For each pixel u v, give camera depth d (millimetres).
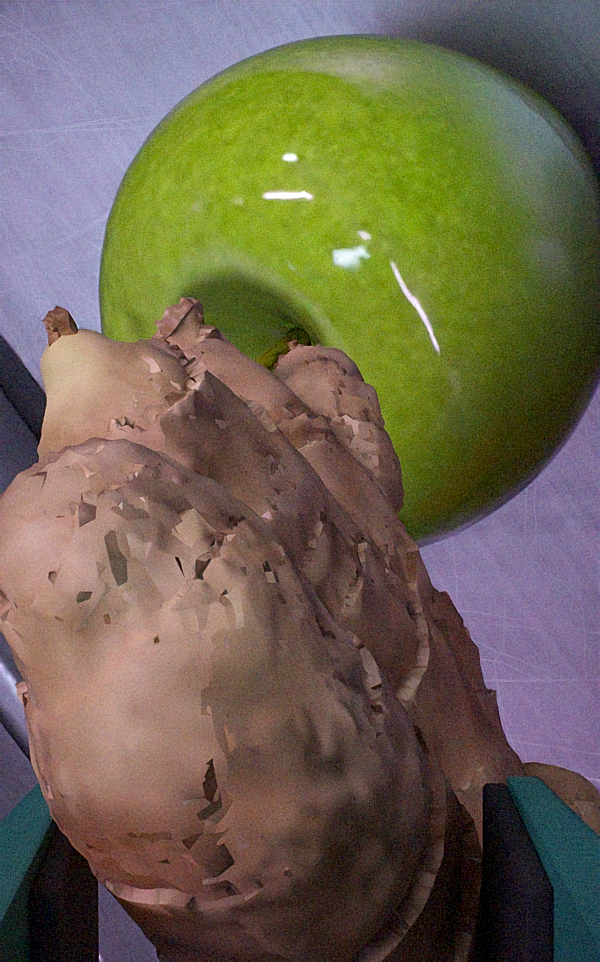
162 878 153
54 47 405
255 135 312
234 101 319
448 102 316
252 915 154
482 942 179
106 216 416
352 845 156
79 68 405
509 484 328
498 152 314
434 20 364
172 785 148
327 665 155
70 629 147
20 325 440
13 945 143
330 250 305
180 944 160
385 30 369
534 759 420
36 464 155
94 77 404
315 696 152
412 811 162
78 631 148
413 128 310
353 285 305
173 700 147
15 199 426
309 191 306
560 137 331
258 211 308
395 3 366
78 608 147
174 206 317
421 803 163
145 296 326
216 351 217
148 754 148
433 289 305
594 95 355
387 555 211
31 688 152
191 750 148
